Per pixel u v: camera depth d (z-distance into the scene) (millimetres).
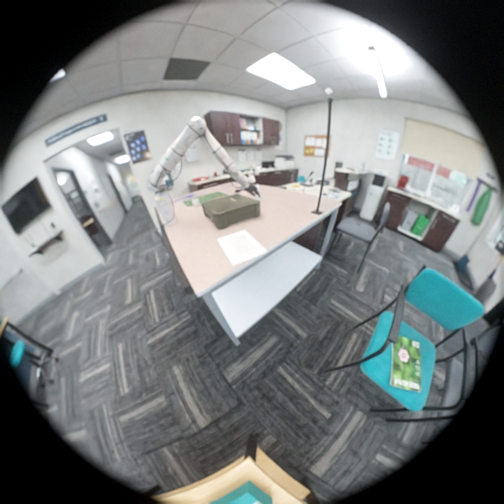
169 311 1177
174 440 364
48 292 1092
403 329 438
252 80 1370
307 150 3014
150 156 1688
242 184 834
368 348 453
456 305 208
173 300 1282
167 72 811
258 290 1060
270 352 857
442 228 1098
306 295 1216
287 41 491
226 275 419
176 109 1494
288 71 1086
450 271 952
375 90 926
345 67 696
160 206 711
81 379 484
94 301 1236
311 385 634
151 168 1810
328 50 497
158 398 575
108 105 814
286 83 1443
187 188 2424
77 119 612
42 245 831
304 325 989
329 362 728
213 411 552
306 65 873
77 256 1459
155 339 943
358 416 389
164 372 734
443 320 273
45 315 870
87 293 1344
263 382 696
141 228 3097
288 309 1125
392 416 285
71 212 1242
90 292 1363
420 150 1071
